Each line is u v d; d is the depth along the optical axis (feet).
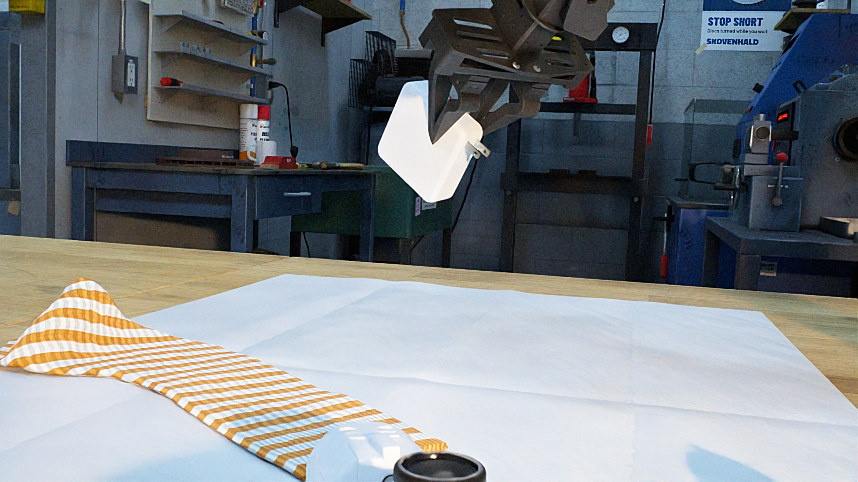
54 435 1.080
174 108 9.329
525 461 1.071
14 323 1.791
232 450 1.063
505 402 1.330
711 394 1.438
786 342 1.934
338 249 15.172
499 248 15.955
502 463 1.061
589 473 1.035
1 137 8.642
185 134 9.782
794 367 1.677
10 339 1.625
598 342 1.835
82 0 7.811
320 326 1.855
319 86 13.745
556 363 1.624
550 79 2.184
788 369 1.657
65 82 7.663
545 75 2.078
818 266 9.633
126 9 8.490
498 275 2.935
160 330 1.761
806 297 2.722
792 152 8.039
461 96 2.072
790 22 13.523
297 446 1.039
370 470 0.723
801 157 7.766
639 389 1.452
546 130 15.549
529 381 1.473
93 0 7.968
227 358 1.472
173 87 8.825
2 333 1.674
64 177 7.745
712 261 9.381
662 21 14.506
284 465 0.983
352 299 2.267
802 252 6.242
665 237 12.488
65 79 7.660
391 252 14.493
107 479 0.946
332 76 14.288
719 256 9.890
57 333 1.419
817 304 2.577
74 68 7.772
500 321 2.038
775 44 14.460
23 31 7.416
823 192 7.740
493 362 1.610
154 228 9.280
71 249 3.130
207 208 7.482
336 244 15.051
